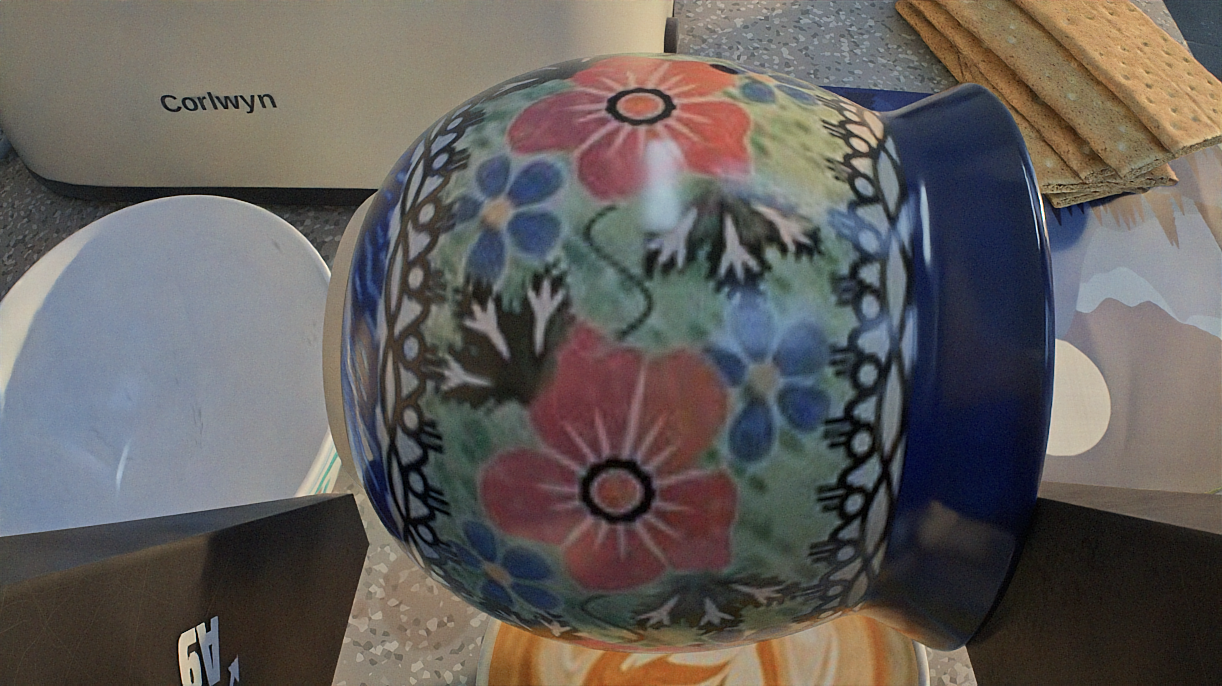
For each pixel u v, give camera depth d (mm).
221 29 229
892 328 95
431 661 227
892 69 336
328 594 116
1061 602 85
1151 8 367
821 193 97
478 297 96
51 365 231
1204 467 245
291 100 253
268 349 250
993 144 100
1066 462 248
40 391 228
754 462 93
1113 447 250
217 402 252
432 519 105
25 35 229
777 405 92
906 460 97
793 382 92
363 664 226
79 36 230
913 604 109
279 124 262
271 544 98
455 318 97
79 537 74
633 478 94
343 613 121
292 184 287
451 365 97
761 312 92
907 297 96
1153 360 265
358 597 235
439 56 238
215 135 268
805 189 97
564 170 97
